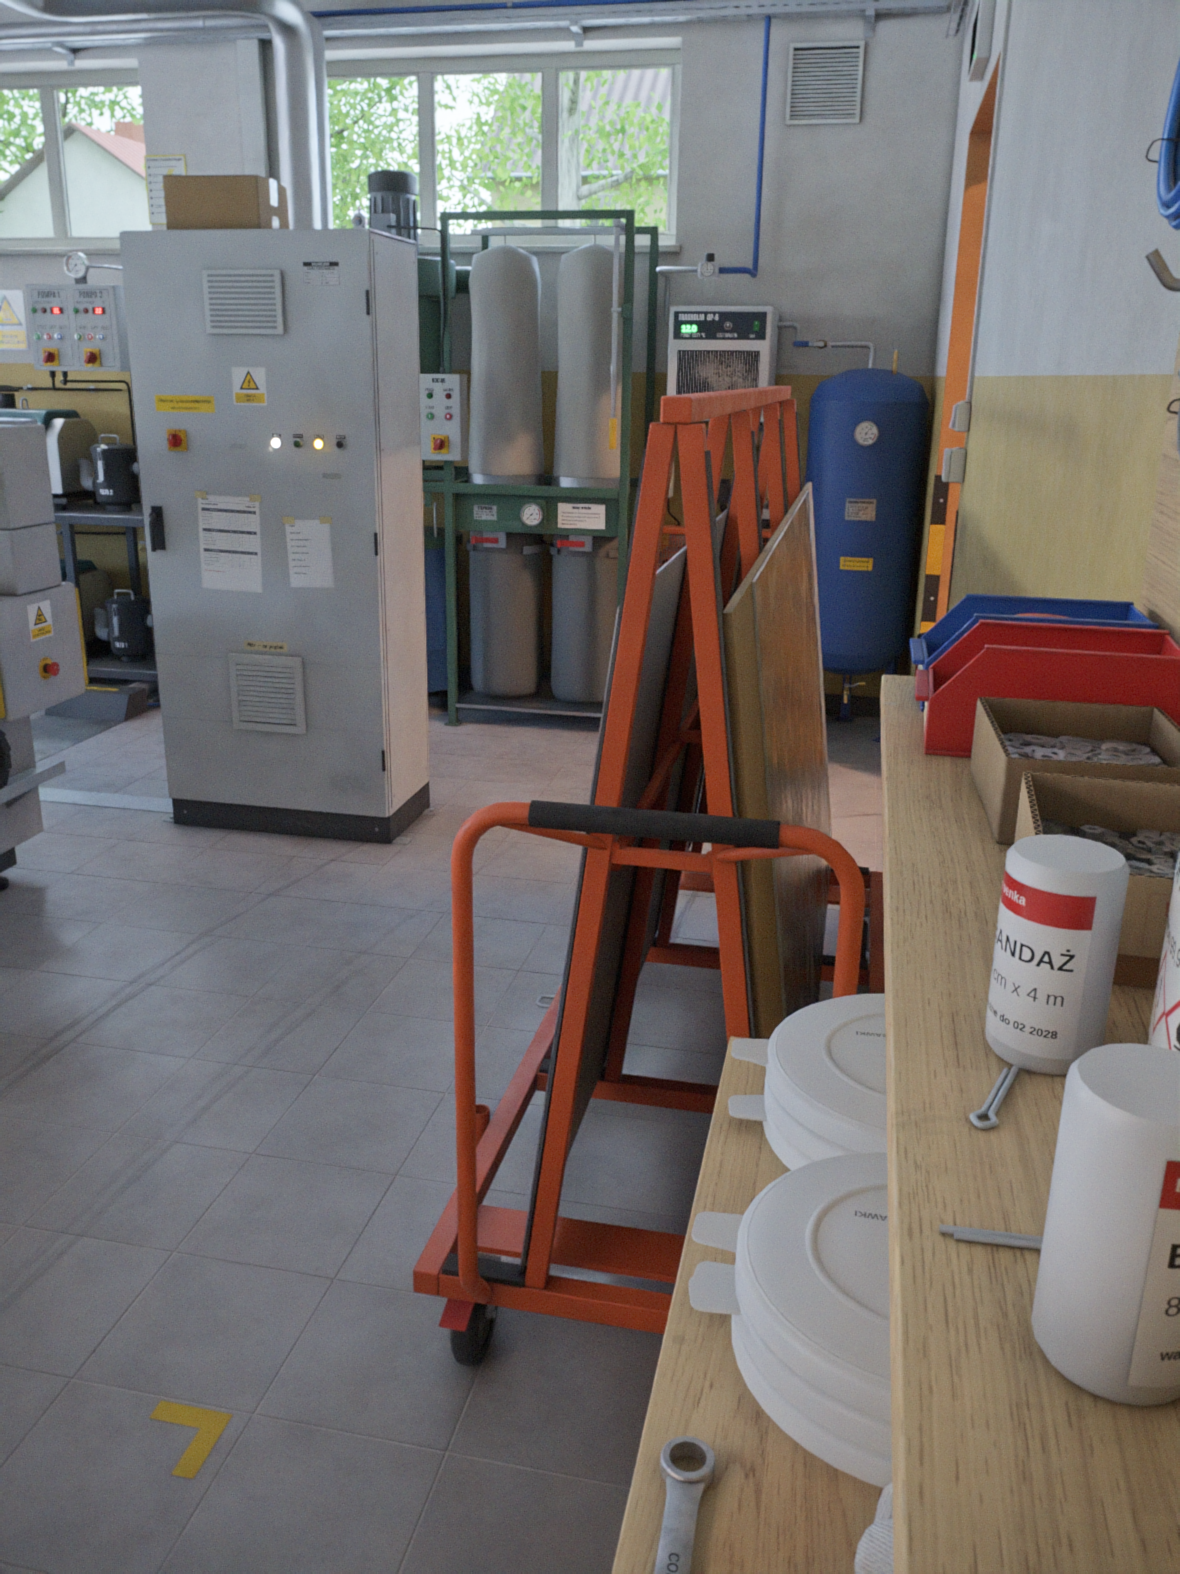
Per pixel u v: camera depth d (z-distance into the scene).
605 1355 2.042
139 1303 2.140
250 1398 1.946
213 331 3.808
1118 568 1.211
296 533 3.950
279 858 4.091
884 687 1.042
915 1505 0.287
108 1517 1.742
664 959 2.945
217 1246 2.281
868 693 5.878
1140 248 1.227
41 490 3.449
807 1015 1.122
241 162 5.792
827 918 3.700
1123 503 1.212
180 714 4.226
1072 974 0.449
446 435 5.177
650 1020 3.102
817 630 3.350
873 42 5.111
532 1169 2.515
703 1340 0.842
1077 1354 0.317
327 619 4.012
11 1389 1.956
